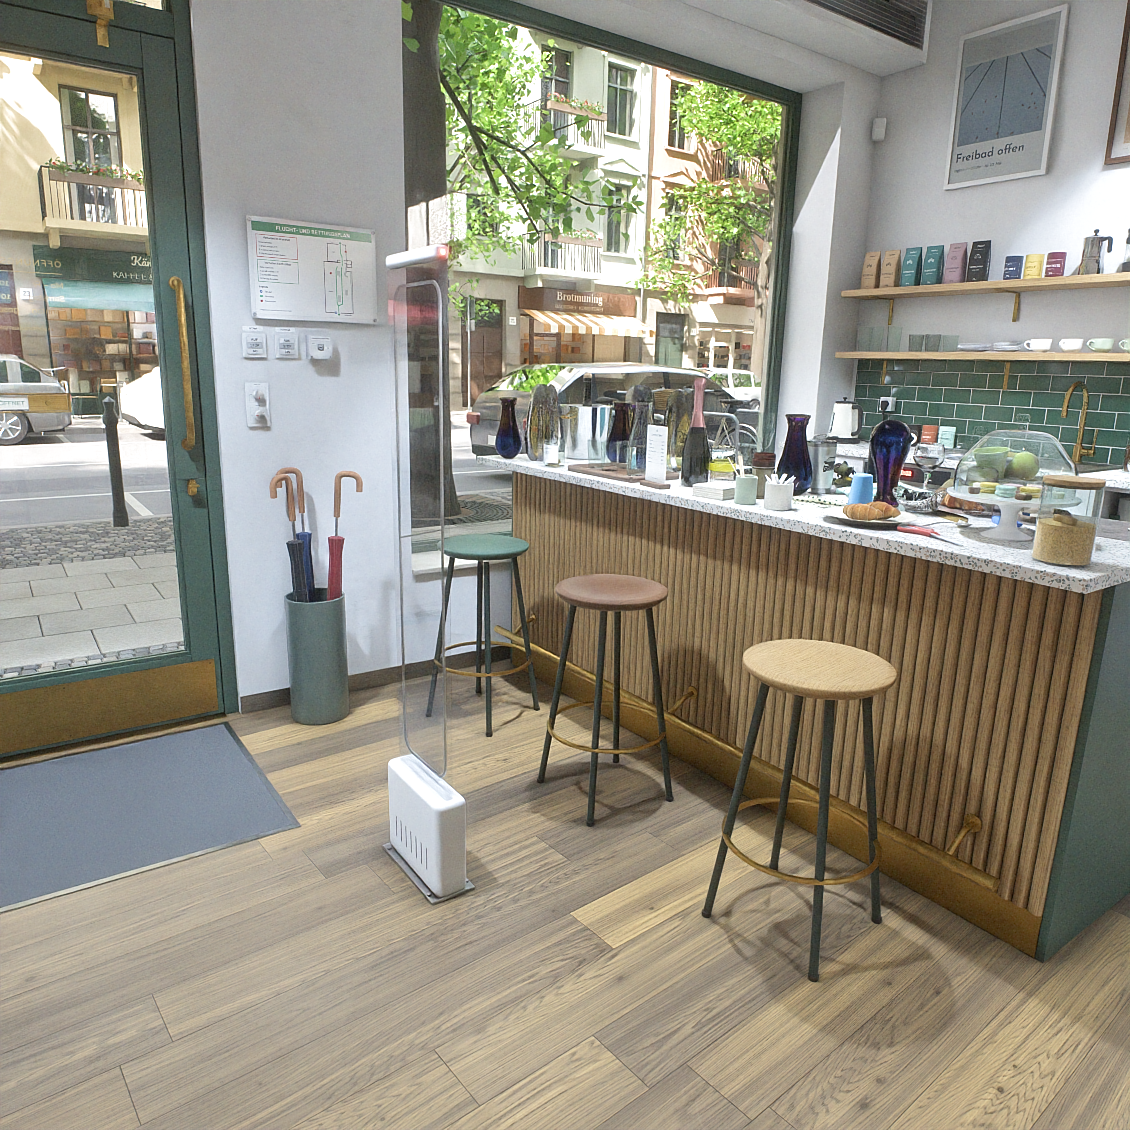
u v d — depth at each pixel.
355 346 3.019
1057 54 3.611
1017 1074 1.541
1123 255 3.527
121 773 2.588
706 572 2.580
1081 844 1.823
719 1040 1.612
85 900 1.979
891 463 2.261
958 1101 1.481
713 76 4.038
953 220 4.118
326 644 2.923
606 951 1.856
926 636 1.978
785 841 2.311
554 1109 1.451
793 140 4.430
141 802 2.422
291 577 3.060
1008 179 3.850
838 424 4.391
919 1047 1.602
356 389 3.055
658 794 2.553
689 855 2.234
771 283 4.719
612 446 3.123
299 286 2.845
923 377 4.342
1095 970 1.820
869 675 1.745
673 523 2.665
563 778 2.639
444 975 1.769
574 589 2.370
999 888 1.899
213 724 2.956
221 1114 1.422
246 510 2.915
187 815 2.360
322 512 3.077
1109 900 2.022
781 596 2.335
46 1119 1.399
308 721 2.974
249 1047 1.566
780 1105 1.469
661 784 2.616
